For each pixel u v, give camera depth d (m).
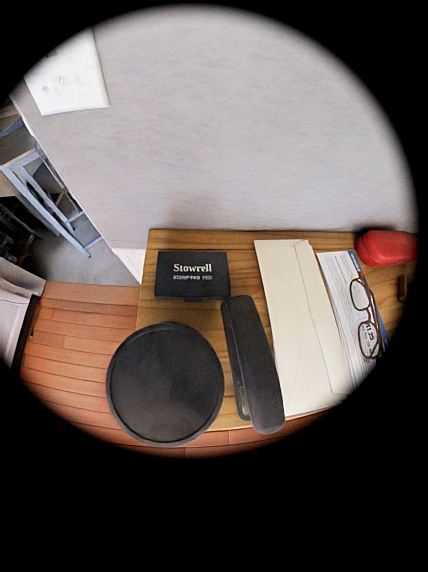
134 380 0.097
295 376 0.170
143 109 0.135
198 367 0.104
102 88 0.114
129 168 0.189
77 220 1.435
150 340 0.112
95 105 0.124
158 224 0.286
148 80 0.115
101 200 0.233
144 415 0.086
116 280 1.167
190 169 0.192
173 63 0.106
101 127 0.146
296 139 0.156
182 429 0.082
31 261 1.195
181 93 0.125
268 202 0.240
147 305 0.223
